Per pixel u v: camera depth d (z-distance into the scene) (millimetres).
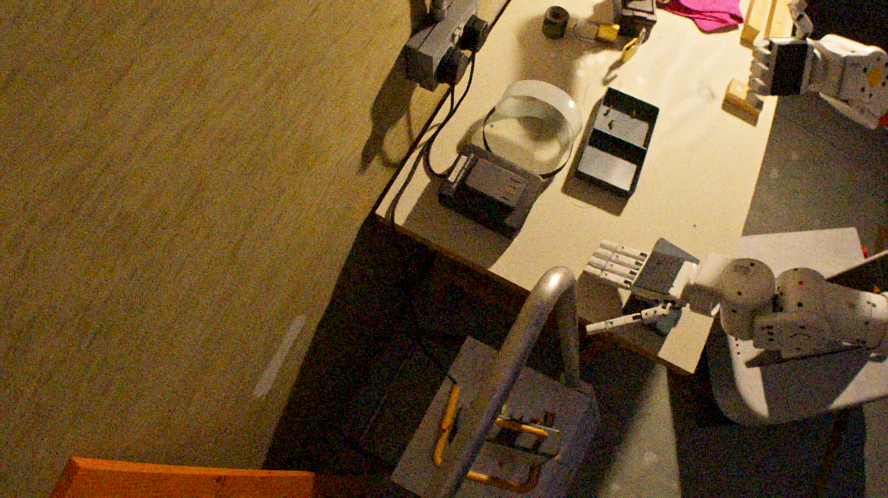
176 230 456
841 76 607
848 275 966
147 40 322
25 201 286
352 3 548
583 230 918
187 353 571
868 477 1469
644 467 1522
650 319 771
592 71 1026
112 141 337
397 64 746
